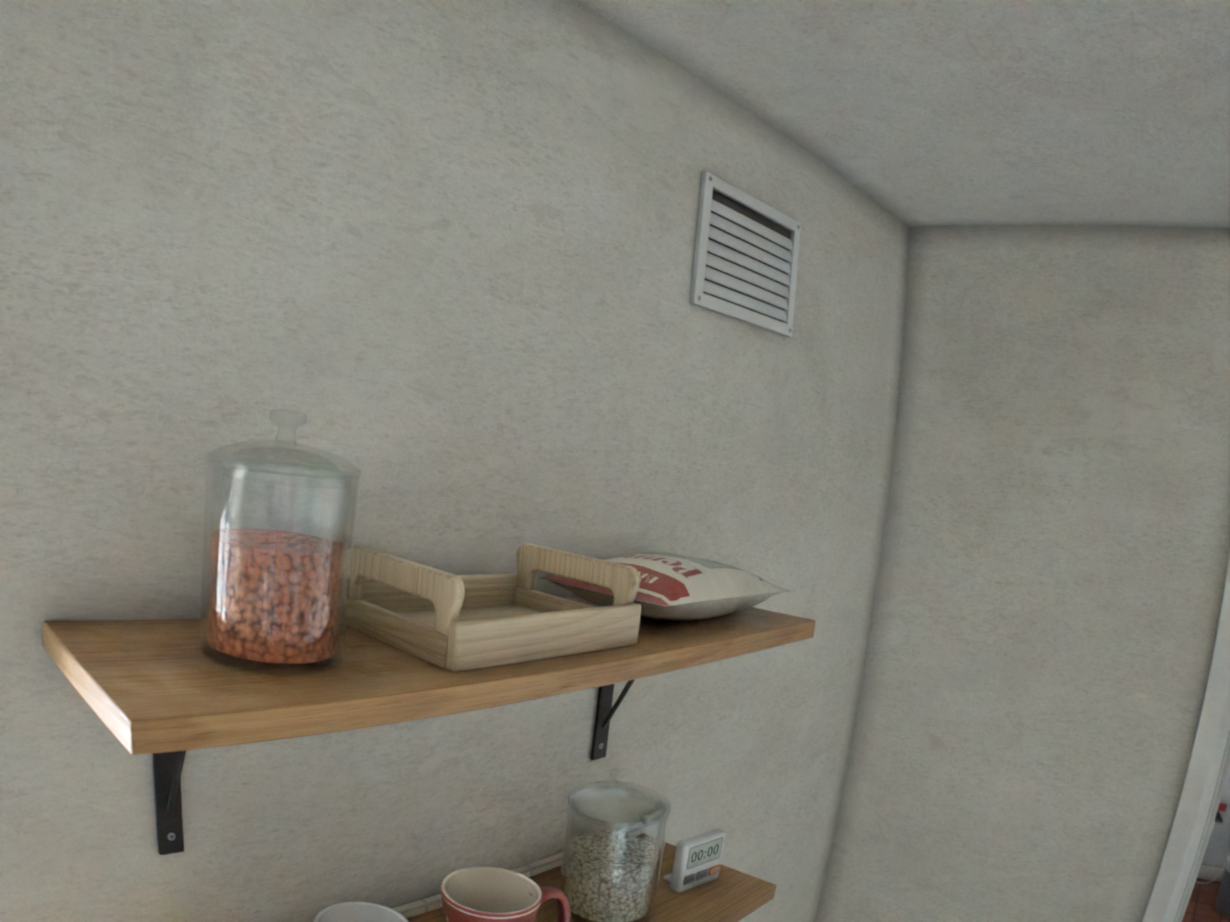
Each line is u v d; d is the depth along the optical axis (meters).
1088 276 1.337
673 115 1.002
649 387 1.005
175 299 0.583
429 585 0.604
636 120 0.953
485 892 0.723
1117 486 1.286
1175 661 1.188
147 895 0.570
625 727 1.023
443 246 0.769
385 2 0.689
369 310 0.716
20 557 0.502
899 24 0.810
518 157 0.826
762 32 0.886
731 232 1.097
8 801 0.486
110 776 0.553
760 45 0.919
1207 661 1.151
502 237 0.820
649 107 0.968
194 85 0.570
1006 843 1.333
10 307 0.486
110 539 0.556
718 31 0.899
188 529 0.604
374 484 0.734
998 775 1.364
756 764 1.279
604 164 0.919
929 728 1.460
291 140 0.641
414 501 0.768
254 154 0.618
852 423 1.418
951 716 1.436
